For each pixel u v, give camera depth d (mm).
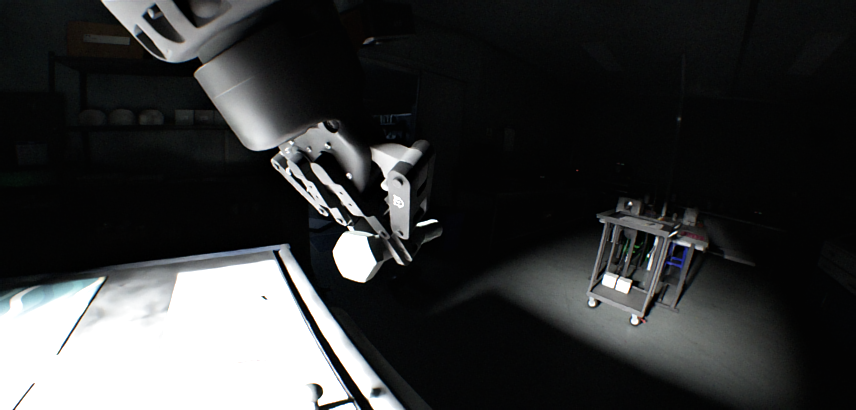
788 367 1258
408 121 5872
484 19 2940
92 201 1368
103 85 1309
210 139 1938
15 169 994
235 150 2052
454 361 1622
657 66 3247
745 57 2164
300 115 107
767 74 2315
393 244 192
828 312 1512
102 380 237
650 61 3150
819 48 1441
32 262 1141
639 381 1396
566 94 5404
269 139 110
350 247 174
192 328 391
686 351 1619
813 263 2657
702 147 3976
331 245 3280
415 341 1785
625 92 4940
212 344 369
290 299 544
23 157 1018
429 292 2460
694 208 2279
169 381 277
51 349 240
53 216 999
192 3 65
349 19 136
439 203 3688
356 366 394
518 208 5036
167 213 1814
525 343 1822
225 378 313
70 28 876
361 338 721
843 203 2321
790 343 1501
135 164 1584
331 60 107
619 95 5062
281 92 99
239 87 93
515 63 4150
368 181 152
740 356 1471
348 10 142
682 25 2050
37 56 968
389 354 1632
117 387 237
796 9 1201
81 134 1229
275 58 91
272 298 535
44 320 280
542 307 2306
